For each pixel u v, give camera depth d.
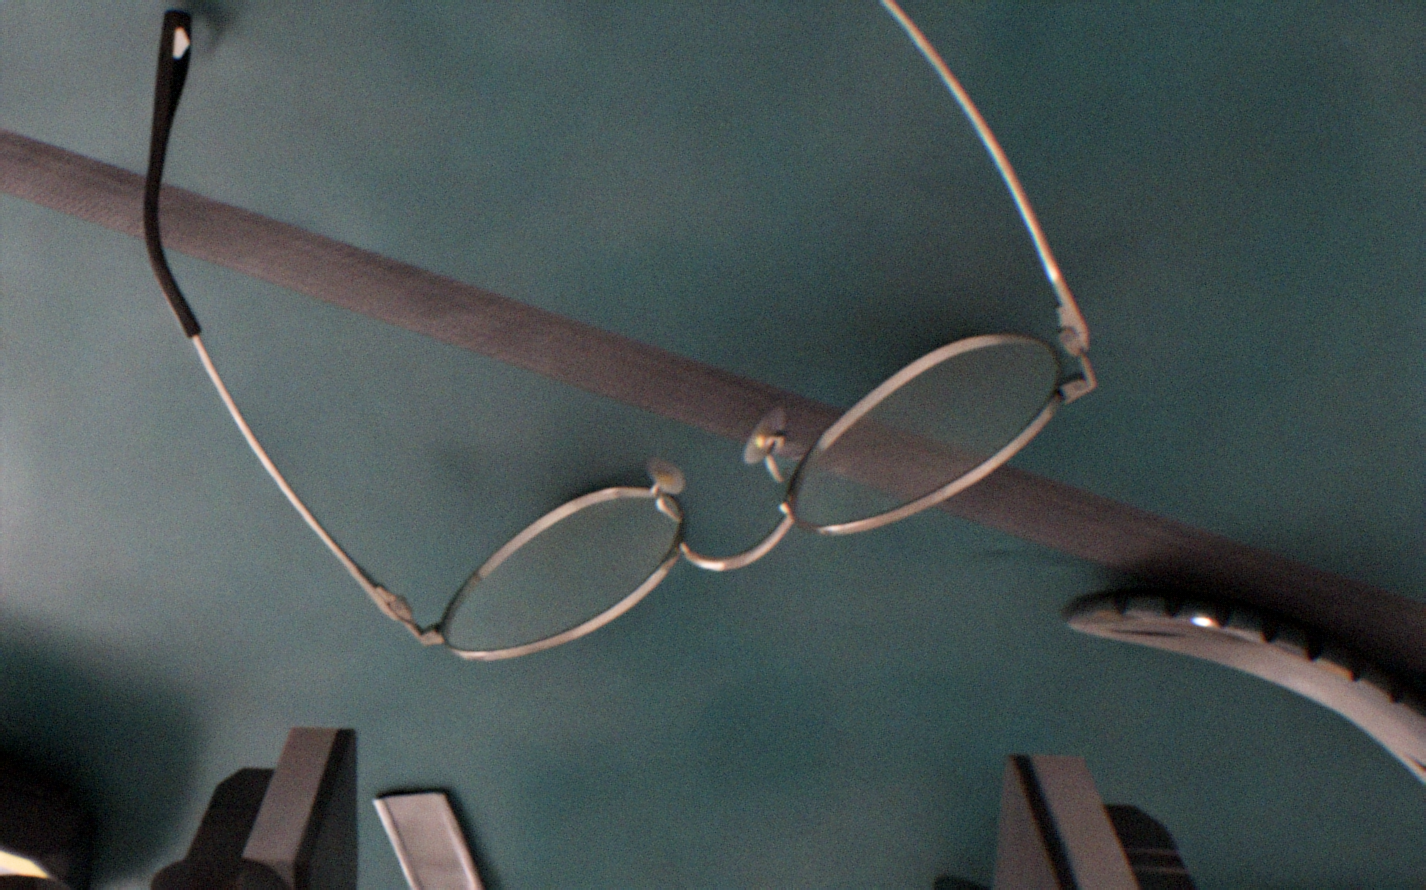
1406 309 0.377
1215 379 0.396
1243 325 0.388
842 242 0.406
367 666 0.511
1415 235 0.369
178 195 0.451
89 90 0.444
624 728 0.494
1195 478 0.409
